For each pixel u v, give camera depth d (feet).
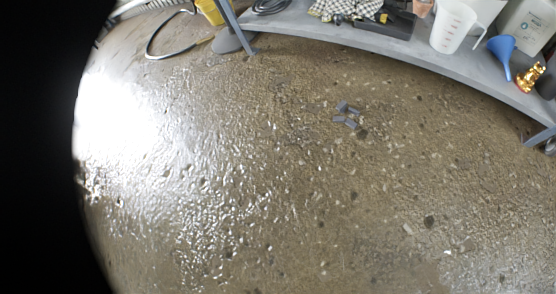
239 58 2.590
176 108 2.359
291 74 2.396
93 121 2.590
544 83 1.372
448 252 1.596
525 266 1.421
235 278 1.586
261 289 1.552
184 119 2.274
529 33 1.454
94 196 1.912
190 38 3.000
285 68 2.443
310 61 2.461
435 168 1.898
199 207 1.849
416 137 2.019
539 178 1.754
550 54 1.760
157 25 3.621
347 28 1.841
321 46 2.559
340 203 1.824
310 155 2.005
